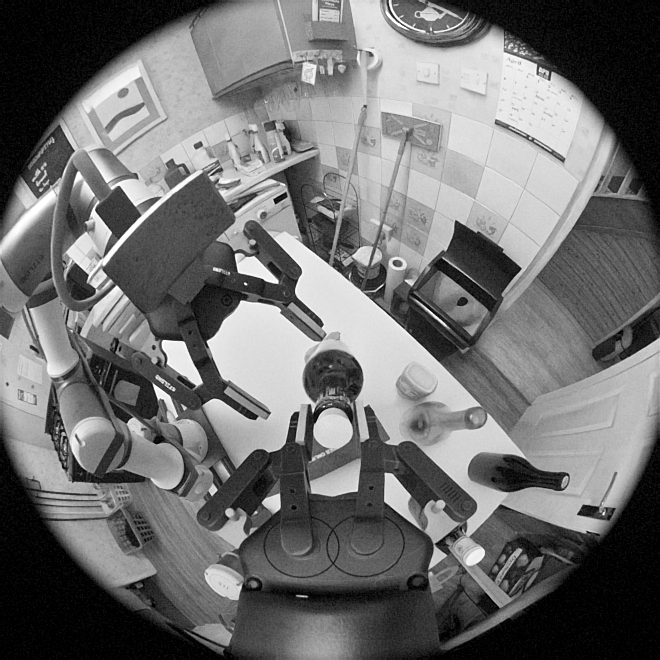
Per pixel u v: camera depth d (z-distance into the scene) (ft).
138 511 3.047
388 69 1.210
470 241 2.367
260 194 2.969
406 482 0.326
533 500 1.233
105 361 2.641
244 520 0.238
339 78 1.681
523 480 0.669
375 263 4.115
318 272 2.261
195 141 2.750
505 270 2.155
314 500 0.266
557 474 0.457
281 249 0.513
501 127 1.016
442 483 0.255
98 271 2.339
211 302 0.438
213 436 1.577
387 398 1.651
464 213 2.276
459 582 1.773
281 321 2.066
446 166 1.951
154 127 1.886
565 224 1.185
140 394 3.538
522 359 3.909
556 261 3.604
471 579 1.717
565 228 1.216
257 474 0.311
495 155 1.332
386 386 1.693
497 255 2.071
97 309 2.382
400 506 1.251
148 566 1.930
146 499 3.328
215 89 1.900
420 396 1.327
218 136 2.999
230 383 0.474
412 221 3.165
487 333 4.344
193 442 1.408
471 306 3.105
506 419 3.446
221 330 2.118
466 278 2.847
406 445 0.340
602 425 0.937
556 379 3.456
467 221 2.332
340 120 2.423
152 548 2.493
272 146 2.826
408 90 1.364
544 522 1.295
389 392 1.669
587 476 0.698
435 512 0.223
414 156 2.178
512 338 4.173
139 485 3.517
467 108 1.115
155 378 0.366
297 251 2.439
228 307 0.457
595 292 2.700
